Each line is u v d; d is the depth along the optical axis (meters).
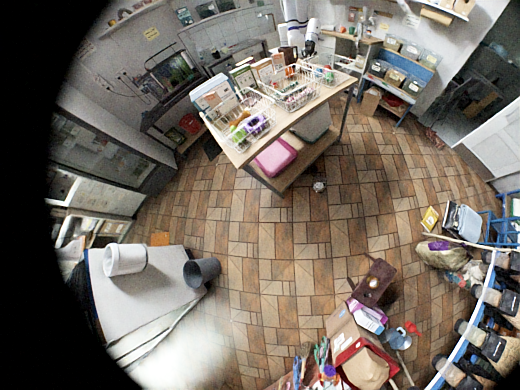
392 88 1.223
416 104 1.516
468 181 1.274
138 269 0.339
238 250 0.999
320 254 1.013
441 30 0.643
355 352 0.362
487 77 1.444
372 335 0.515
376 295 0.639
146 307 0.268
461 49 0.641
